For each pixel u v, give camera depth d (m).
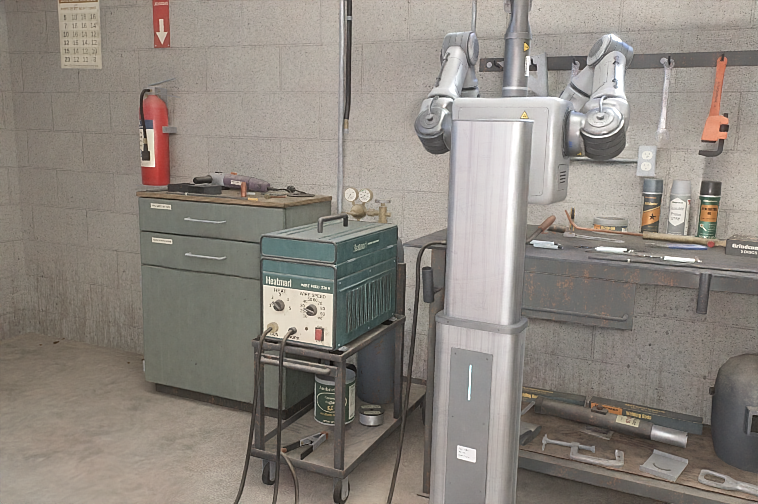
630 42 2.392
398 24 2.734
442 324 1.565
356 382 2.904
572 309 1.962
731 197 2.334
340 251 2.025
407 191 2.828
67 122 3.565
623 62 1.673
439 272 2.116
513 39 1.581
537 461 2.080
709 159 2.344
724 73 2.288
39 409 2.870
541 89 2.493
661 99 2.377
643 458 2.100
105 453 2.496
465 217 1.515
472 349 1.537
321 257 2.025
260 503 2.183
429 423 2.210
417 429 2.754
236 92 3.106
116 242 3.551
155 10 3.220
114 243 3.558
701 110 2.332
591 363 2.615
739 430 2.023
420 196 2.806
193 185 2.827
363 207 2.642
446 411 1.591
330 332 2.051
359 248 2.143
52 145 3.635
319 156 2.975
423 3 2.679
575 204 2.550
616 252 1.973
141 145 3.202
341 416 2.078
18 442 2.572
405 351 2.942
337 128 2.918
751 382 2.002
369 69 2.815
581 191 2.535
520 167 1.451
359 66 2.832
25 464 2.408
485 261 1.508
